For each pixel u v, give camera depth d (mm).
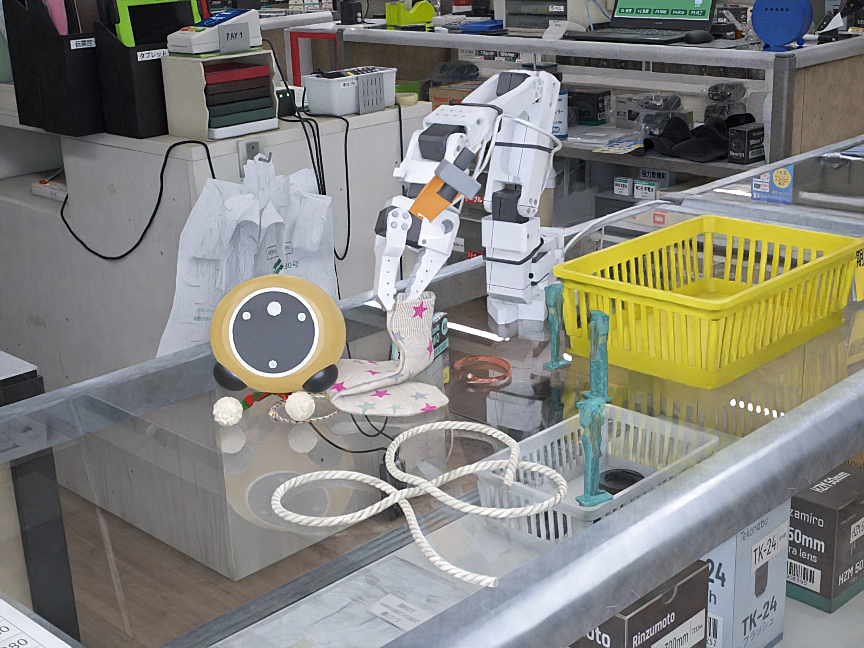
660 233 1302
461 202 1138
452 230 1134
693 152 3670
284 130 2496
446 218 1133
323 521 888
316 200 2417
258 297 1061
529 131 1247
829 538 1316
